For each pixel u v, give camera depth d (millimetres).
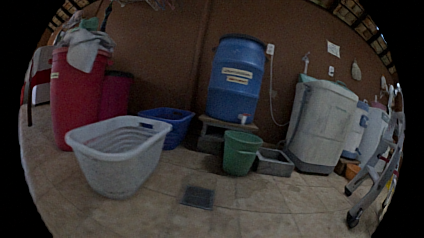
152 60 1497
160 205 554
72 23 1346
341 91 838
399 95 734
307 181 941
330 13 1135
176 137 1182
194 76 1473
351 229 381
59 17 1043
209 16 1320
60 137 626
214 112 1123
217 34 1371
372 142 954
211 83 1146
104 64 800
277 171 971
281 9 1212
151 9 1340
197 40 1391
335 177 1029
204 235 449
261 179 918
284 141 1394
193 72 1464
